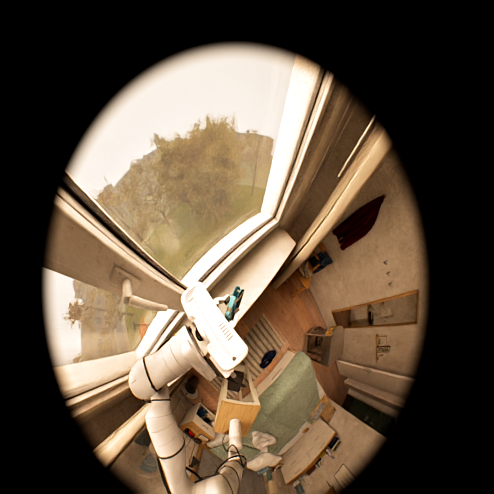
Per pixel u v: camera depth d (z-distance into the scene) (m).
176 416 0.460
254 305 1.356
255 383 1.058
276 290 1.418
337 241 0.536
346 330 0.693
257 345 1.214
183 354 0.096
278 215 0.513
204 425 0.466
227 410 0.354
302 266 0.942
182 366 0.121
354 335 0.492
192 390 0.838
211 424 0.606
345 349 0.723
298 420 0.395
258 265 0.565
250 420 0.323
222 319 0.200
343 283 0.639
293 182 0.265
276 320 1.309
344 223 0.312
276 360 1.154
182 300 0.186
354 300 0.477
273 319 1.312
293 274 1.501
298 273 1.007
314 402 0.453
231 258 0.458
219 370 0.154
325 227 0.306
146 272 0.117
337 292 0.797
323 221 0.302
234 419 0.324
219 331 0.186
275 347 1.204
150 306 0.117
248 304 0.509
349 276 0.505
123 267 0.060
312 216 0.716
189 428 0.368
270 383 0.890
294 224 1.063
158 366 0.092
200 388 0.990
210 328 0.186
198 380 1.023
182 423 0.405
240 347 0.179
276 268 0.566
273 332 1.261
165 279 0.201
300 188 0.308
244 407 0.365
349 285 0.535
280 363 1.077
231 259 0.457
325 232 0.326
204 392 0.974
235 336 0.188
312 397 0.494
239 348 0.177
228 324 0.199
